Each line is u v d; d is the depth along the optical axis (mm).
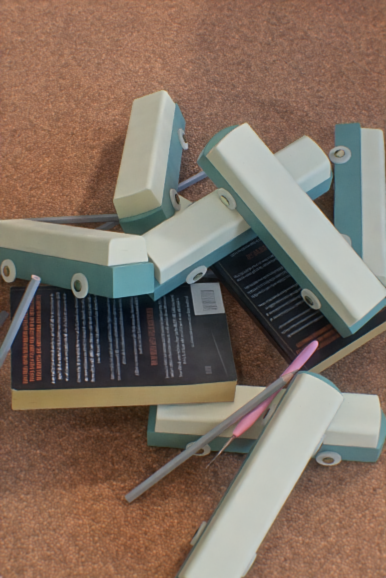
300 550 900
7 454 949
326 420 863
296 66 1223
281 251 923
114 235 920
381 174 1066
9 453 949
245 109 1185
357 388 988
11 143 1155
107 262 898
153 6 1279
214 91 1201
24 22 1262
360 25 1262
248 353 1009
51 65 1222
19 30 1255
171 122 1101
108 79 1210
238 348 1012
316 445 861
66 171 1133
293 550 900
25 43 1242
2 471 940
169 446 946
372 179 1062
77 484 933
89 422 967
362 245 1017
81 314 939
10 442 955
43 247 964
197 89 1202
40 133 1164
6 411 973
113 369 905
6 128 1168
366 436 910
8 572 889
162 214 993
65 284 944
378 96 1197
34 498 926
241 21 1265
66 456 948
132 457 948
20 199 1112
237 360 1004
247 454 950
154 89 1202
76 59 1228
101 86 1204
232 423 905
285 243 910
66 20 1265
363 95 1198
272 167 906
